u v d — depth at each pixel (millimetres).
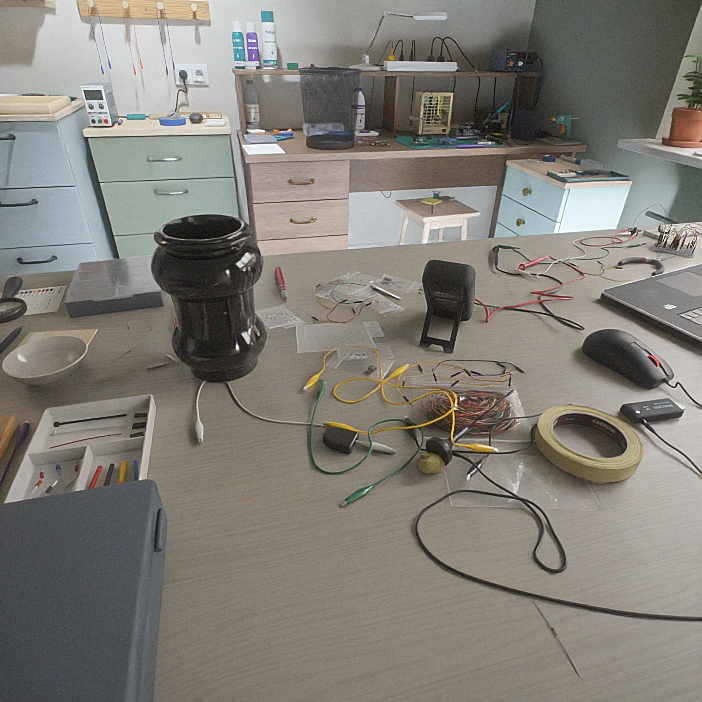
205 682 338
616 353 667
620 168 2060
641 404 594
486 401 587
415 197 2863
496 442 549
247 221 2685
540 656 357
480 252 1055
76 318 773
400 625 374
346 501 466
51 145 1766
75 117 1968
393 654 356
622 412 594
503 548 433
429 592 397
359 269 963
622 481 503
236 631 368
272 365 671
